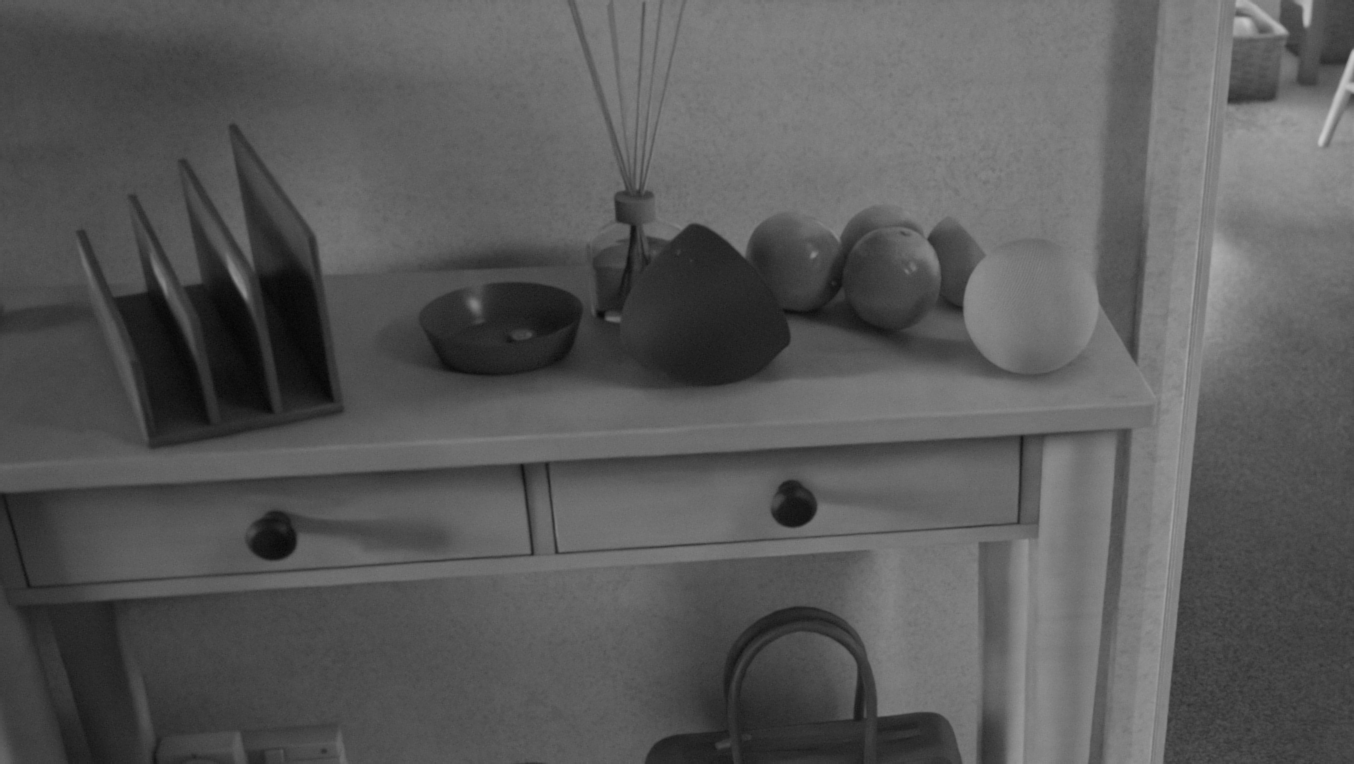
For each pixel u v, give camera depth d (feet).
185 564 4.334
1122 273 5.454
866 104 5.062
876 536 4.628
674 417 4.284
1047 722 4.964
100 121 4.739
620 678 5.873
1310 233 12.933
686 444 4.262
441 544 4.423
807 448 4.461
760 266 4.719
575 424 4.241
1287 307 11.769
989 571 5.542
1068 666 4.878
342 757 5.760
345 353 4.543
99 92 4.703
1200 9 5.042
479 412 4.281
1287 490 9.643
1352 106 15.578
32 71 4.650
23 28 4.595
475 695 5.812
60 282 4.931
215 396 4.255
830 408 4.345
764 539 4.585
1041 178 5.259
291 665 5.644
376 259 5.047
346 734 5.803
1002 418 4.370
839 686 6.034
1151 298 5.460
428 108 4.865
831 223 5.219
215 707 5.673
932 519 4.623
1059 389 4.467
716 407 4.335
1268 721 7.848
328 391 4.263
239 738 5.544
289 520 4.316
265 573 4.390
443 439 4.161
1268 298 11.890
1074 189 5.293
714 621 5.825
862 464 4.509
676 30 4.462
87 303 4.768
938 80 5.062
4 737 4.439
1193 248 5.412
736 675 5.148
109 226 4.878
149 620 5.484
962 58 5.042
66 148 4.759
